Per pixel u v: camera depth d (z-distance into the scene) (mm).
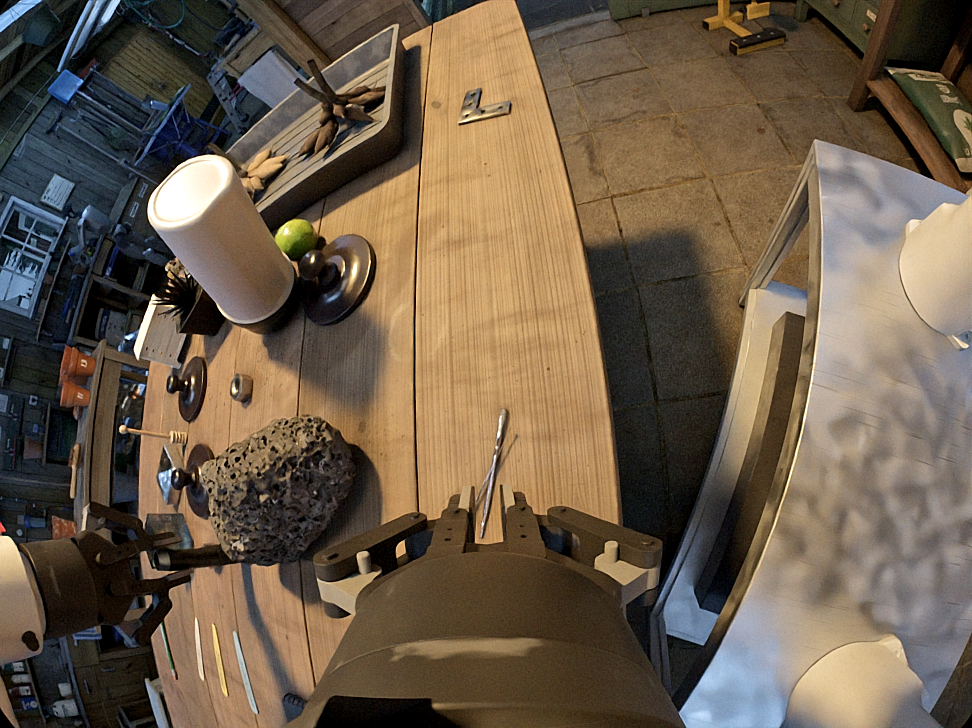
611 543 118
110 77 2148
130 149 2630
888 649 170
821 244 331
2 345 1396
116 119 2289
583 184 1184
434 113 376
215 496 200
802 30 917
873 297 289
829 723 146
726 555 572
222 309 314
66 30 1329
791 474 300
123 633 153
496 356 267
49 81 1423
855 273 304
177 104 2407
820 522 271
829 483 277
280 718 265
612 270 1071
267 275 304
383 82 452
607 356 1019
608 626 54
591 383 235
